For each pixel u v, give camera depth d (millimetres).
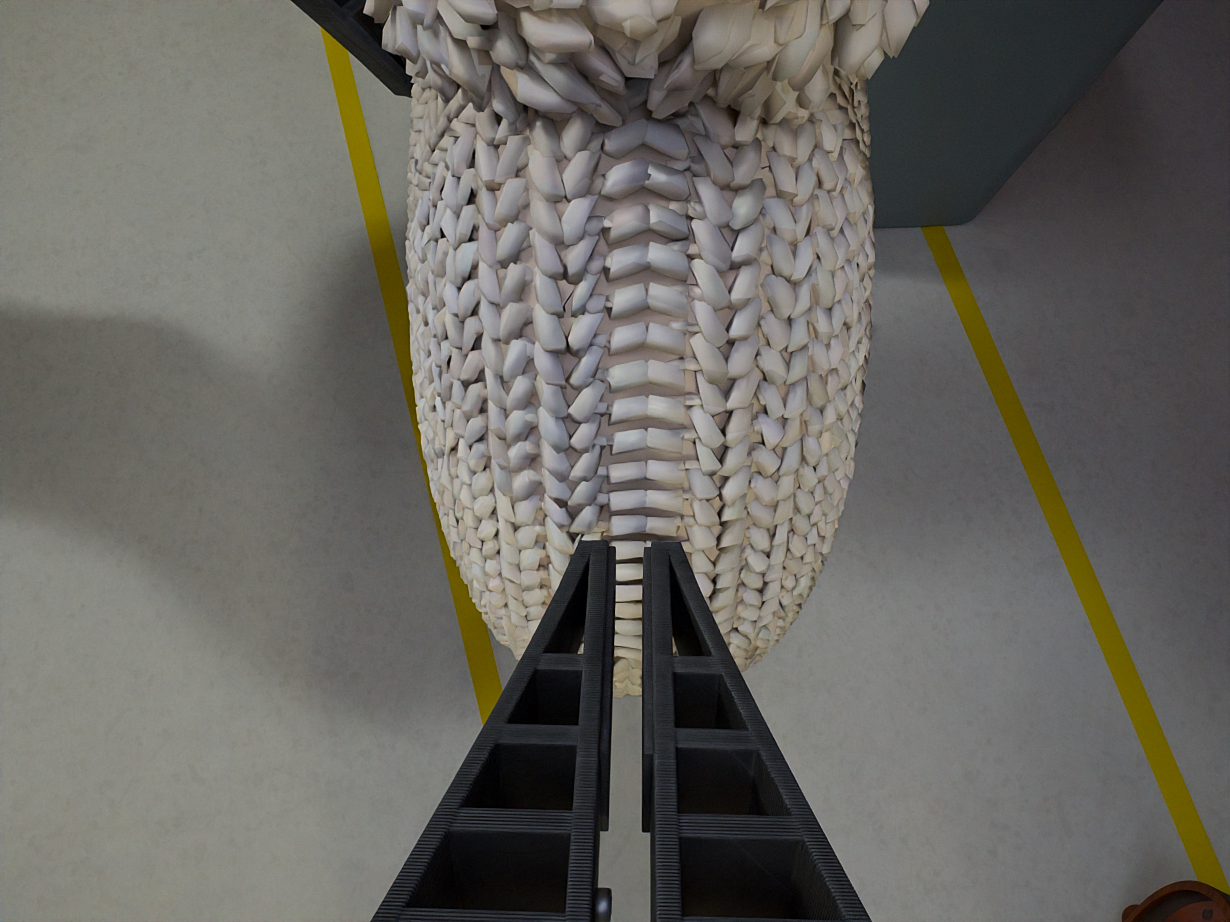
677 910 93
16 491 549
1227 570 548
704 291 132
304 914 479
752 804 114
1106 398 582
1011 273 610
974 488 561
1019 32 437
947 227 620
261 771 501
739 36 108
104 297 591
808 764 508
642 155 129
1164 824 502
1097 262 614
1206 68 668
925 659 528
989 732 516
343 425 566
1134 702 522
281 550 540
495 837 101
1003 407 579
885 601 538
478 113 134
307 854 488
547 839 101
